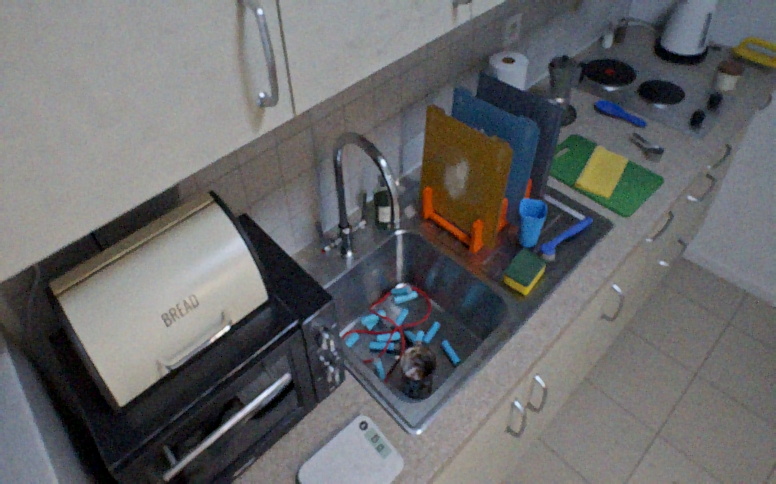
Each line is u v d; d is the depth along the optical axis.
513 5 1.547
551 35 1.785
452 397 1.037
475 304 1.290
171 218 0.863
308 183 1.274
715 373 2.036
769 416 1.904
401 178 1.528
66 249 0.917
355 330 1.370
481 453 1.298
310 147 1.225
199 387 0.802
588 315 1.460
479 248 1.312
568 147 1.573
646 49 1.962
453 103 1.342
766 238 2.140
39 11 0.471
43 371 1.001
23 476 0.637
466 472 1.277
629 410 1.958
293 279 0.942
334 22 0.713
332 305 0.906
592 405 1.982
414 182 1.512
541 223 1.244
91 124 0.548
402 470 0.948
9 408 0.704
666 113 1.653
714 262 2.350
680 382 2.021
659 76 1.809
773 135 1.956
